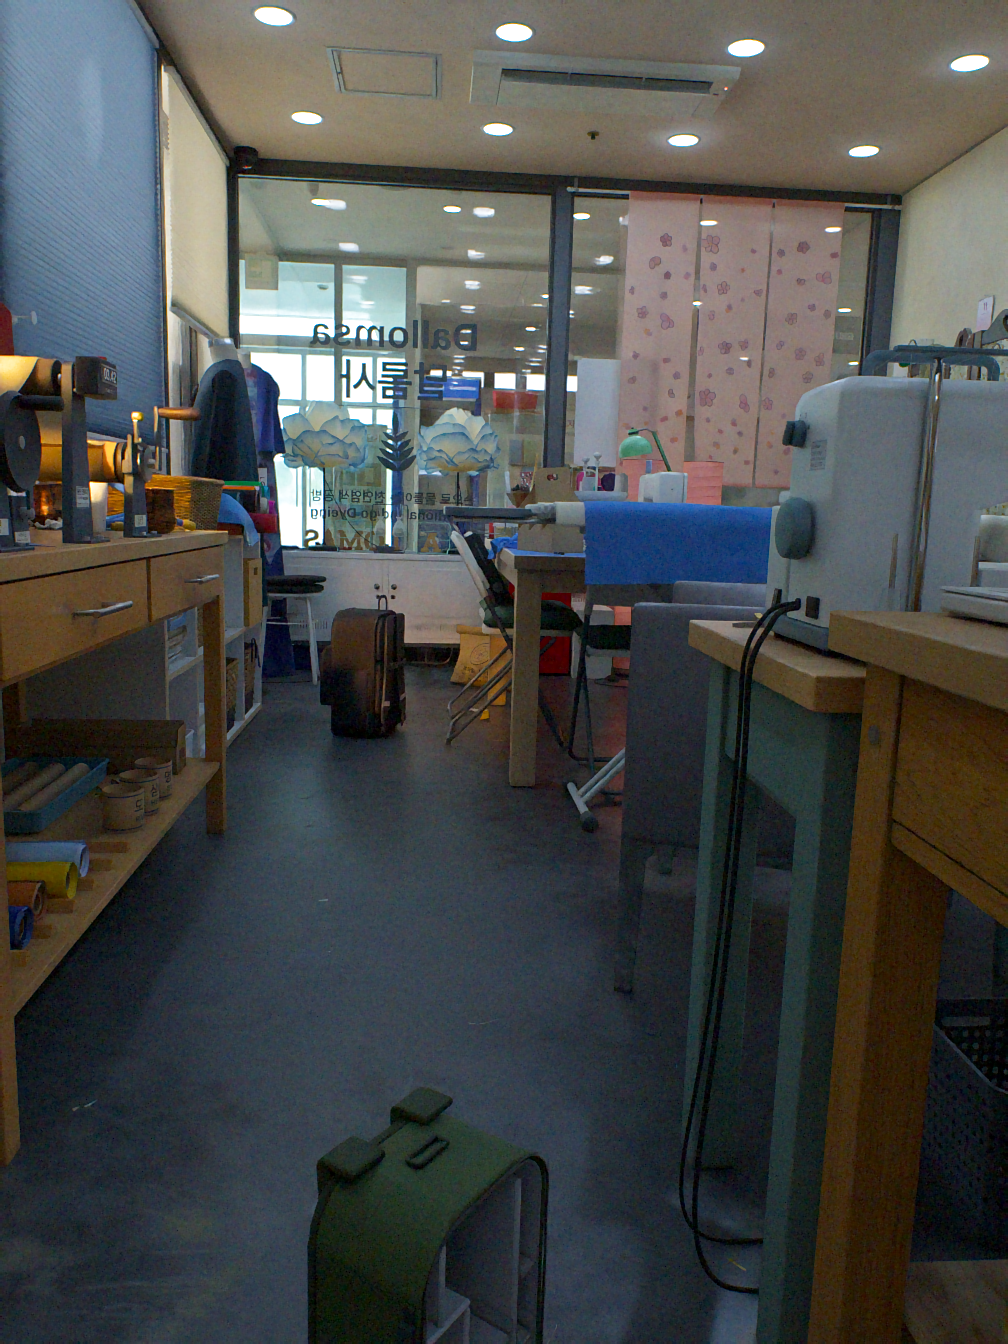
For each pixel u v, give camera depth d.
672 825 1.792
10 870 1.698
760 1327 1.080
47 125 2.813
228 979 1.881
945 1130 1.323
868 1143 0.855
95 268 3.245
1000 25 3.685
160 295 3.994
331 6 3.696
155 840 2.058
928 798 0.746
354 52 4.058
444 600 5.355
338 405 5.627
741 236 5.535
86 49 3.113
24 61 2.662
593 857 2.608
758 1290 1.156
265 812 2.902
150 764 2.360
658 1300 1.144
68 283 2.997
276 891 2.314
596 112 4.599
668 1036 1.724
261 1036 1.683
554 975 1.938
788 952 1.017
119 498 2.691
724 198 5.492
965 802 0.694
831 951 0.965
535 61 4.043
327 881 2.385
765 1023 1.778
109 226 3.362
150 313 3.859
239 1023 1.723
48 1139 1.397
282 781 3.231
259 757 3.526
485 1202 0.890
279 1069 1.587
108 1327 1.083
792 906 1.008
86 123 3.138
